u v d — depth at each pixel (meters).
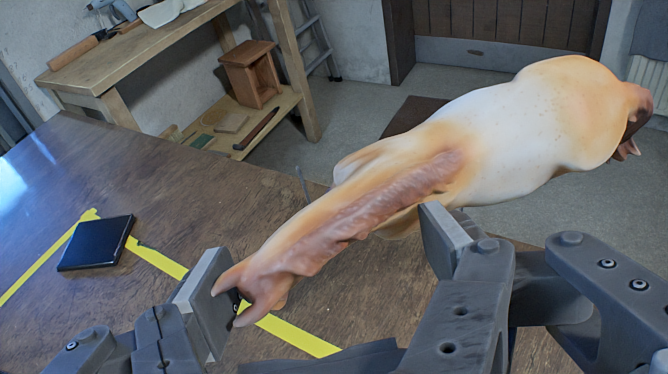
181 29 1.073
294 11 2.172
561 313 0.079
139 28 1.188
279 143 1.997
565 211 1.326
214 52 1.779
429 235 0.118
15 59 1.055
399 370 0.051
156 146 0.743
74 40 1.210
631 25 1.301
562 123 0.128
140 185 0.658
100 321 0.460
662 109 1.351
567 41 1.740
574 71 0.133
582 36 1.680
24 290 0.526
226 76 1.885
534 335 0.344
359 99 2.147
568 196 1.371
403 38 2.061
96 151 0.788
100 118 1.376
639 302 0.055
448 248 0.094
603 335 0.062
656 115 1.470
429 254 0.125
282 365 0.068
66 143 0.856
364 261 0.452
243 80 1.613
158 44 1.022
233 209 0.563
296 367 0.067
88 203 0.655
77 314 0.475
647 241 1.150
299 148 1.930
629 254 1.137
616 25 1.337
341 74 2.334
